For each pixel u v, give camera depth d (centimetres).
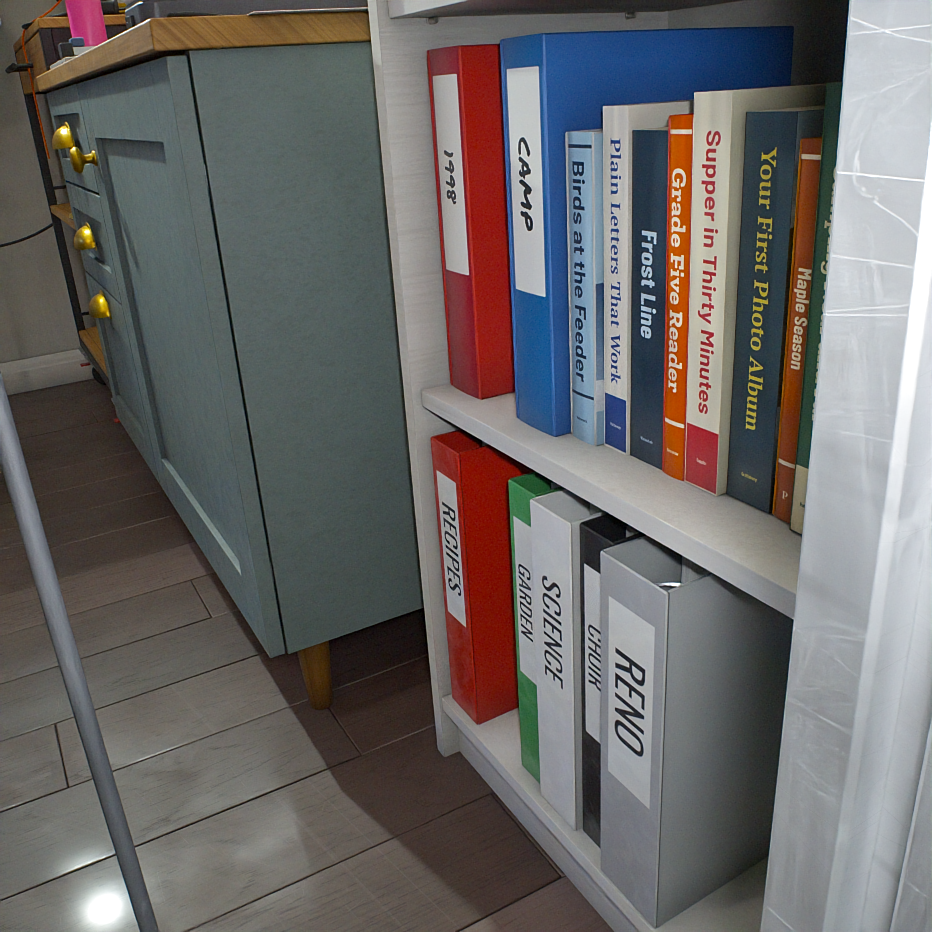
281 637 96.9
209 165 77.9
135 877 19.9
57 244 224.5
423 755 97.8
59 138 136.3
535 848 84.8
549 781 78.0
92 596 134.3
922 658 15.6
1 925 79.9
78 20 143.3
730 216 50.1
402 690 108.7
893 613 15.1
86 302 238.6
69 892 83.1
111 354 166.3
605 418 65.2
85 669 116.8
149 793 94.8
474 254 72.4
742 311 51.8
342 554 97.3
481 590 84.3
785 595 46.6
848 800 16.6
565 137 59.9
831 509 15.2
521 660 78.5
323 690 105.1
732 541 51.4
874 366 13.7
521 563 74.0
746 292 51.2
